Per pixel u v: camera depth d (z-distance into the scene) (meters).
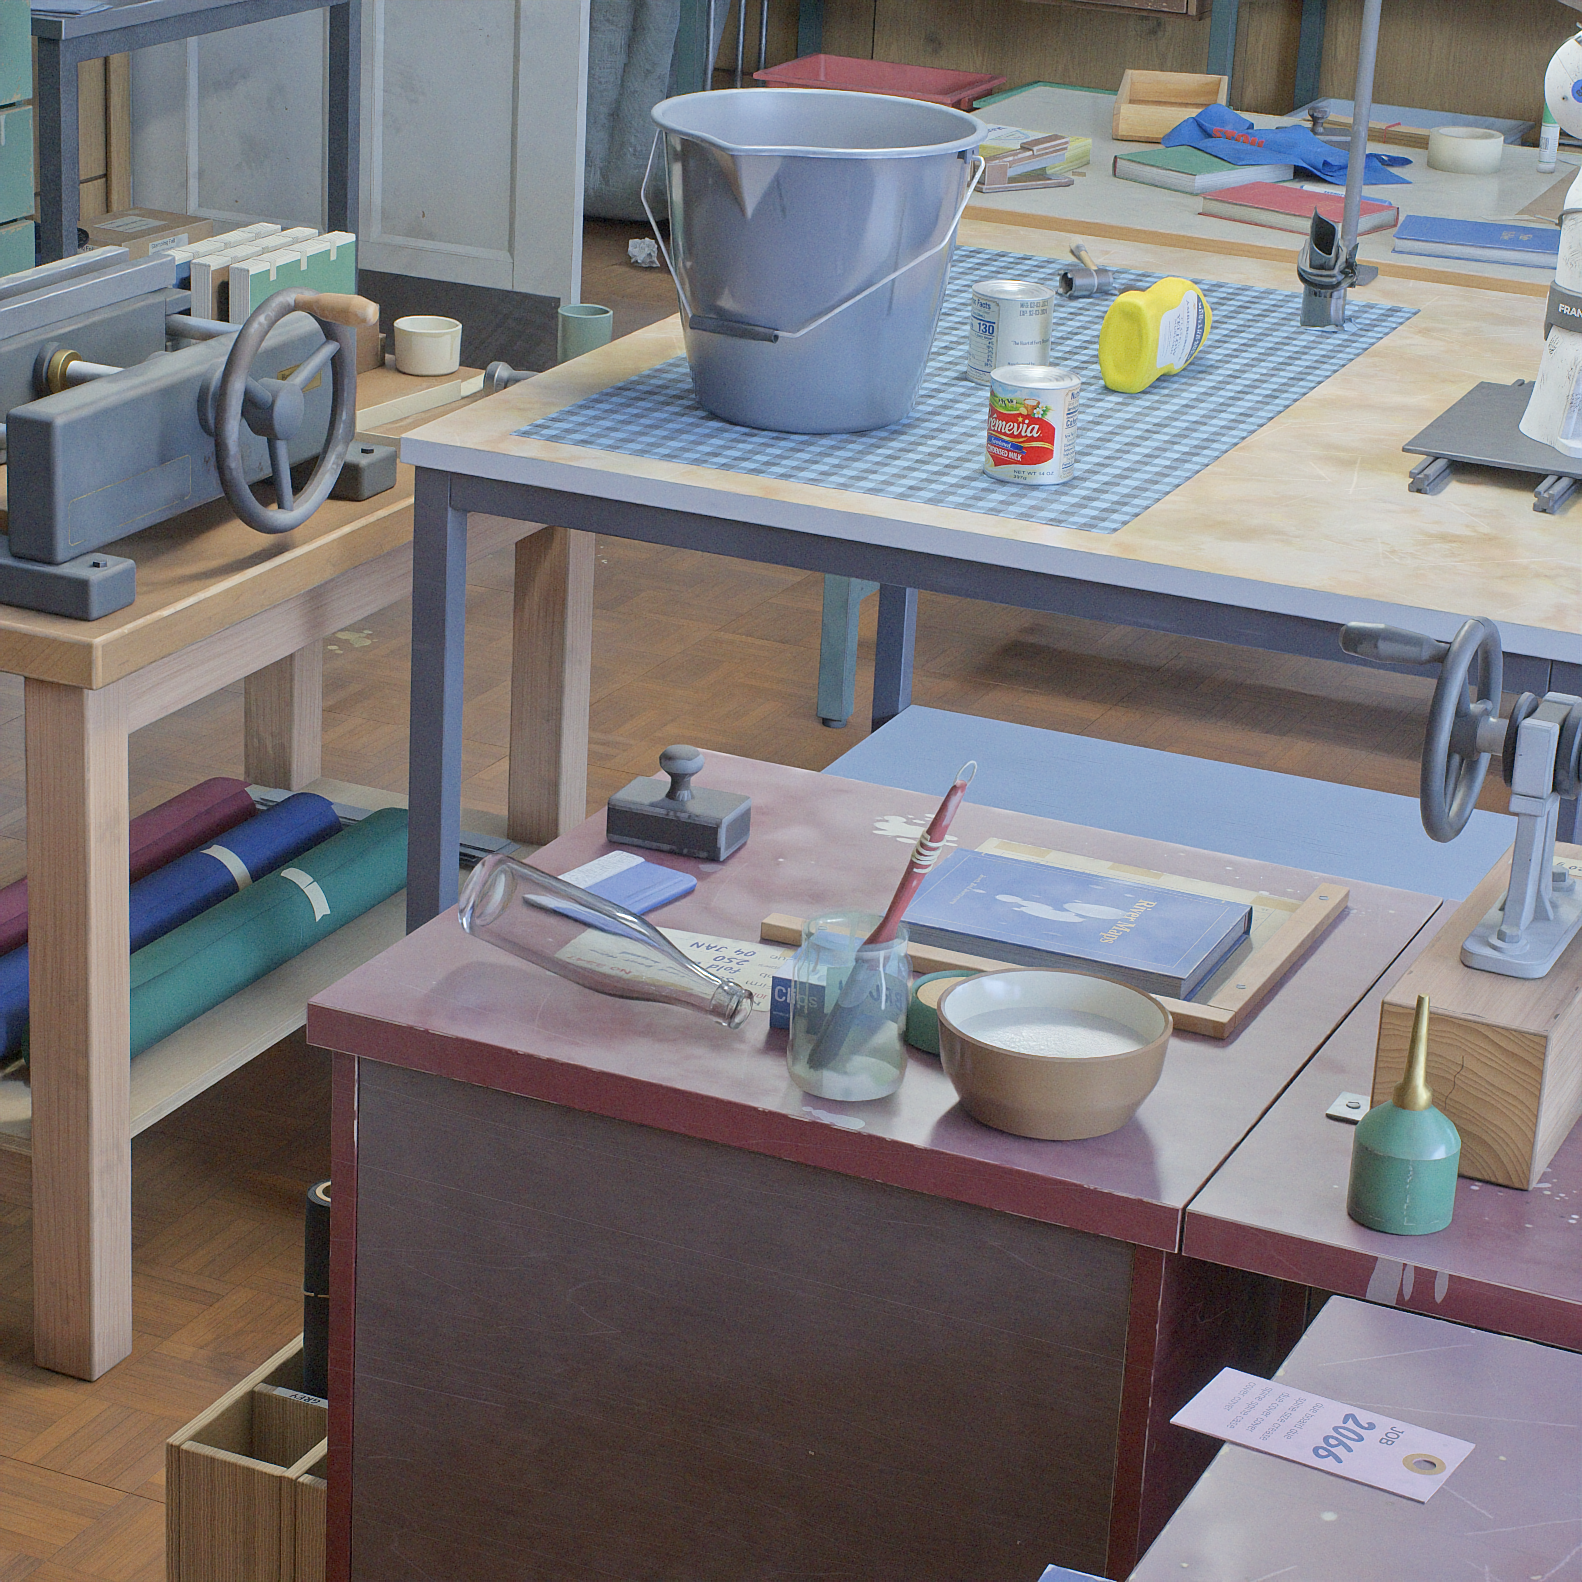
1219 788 4.519
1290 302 4.209
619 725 5.324
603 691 5.457
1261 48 8.014
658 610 5.827
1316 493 3.477
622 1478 2.441
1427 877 4.280
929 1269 2.302
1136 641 5.807
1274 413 3.742
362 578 3.743
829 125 3.705
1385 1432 2.009
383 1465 2.517
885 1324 2.326
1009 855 2.718
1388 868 4.300
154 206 7.164
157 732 5.198
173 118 7.093
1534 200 5.202
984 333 3.769
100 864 3.377
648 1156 2.361
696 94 3.646
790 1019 2.321
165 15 5.952
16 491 3.299
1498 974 2.292
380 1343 2.489
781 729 5.343
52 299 3.569
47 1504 3.333
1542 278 4.736
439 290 6.990
